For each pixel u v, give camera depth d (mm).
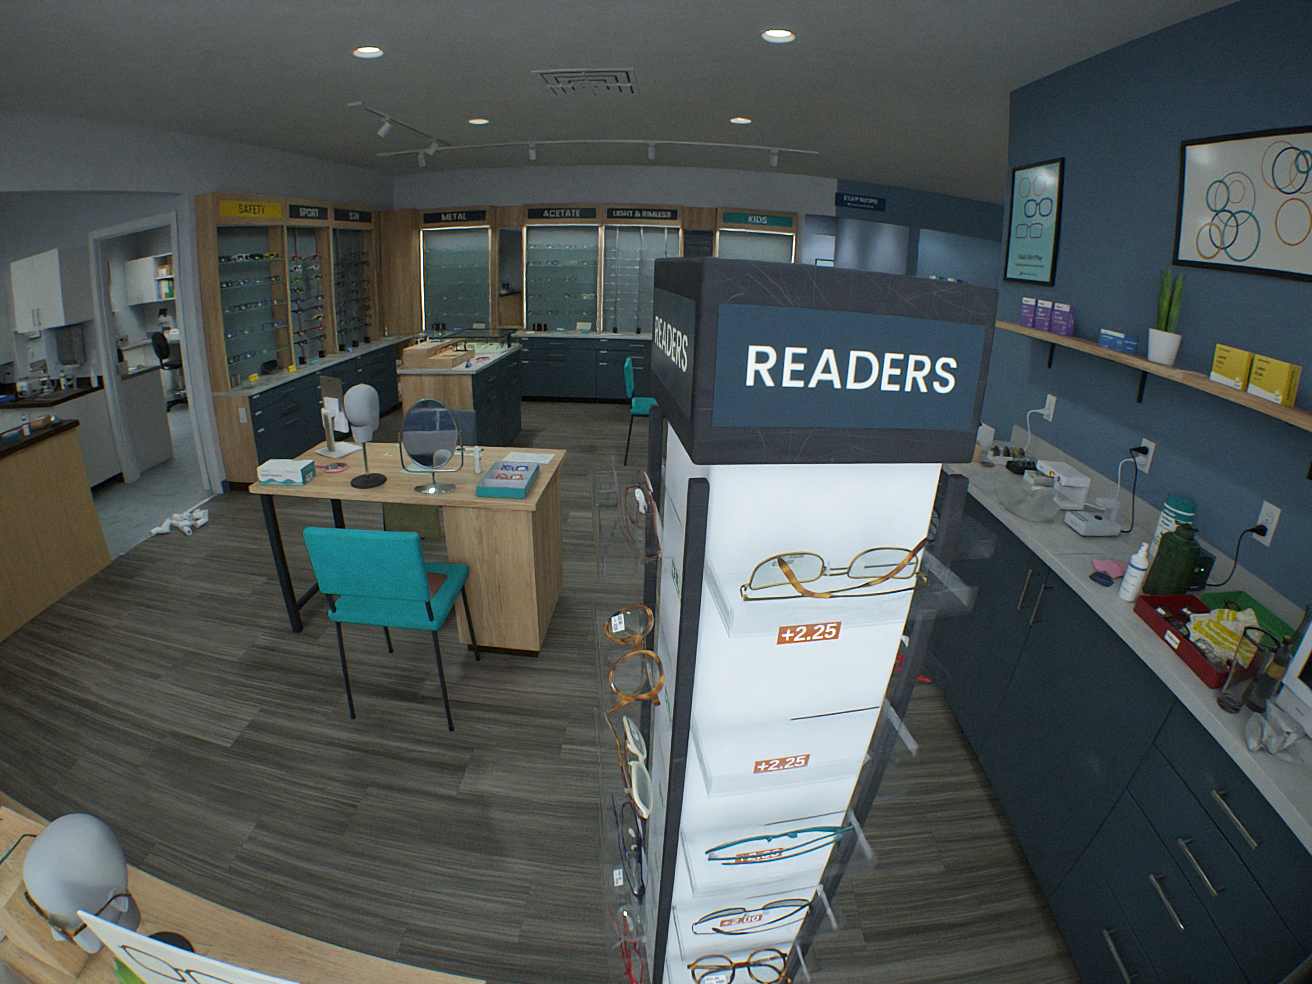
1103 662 1240
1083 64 1774
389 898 1356
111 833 633
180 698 1947
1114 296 1844
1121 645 1179
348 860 1450
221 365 3688
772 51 2453
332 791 1689
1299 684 741
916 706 2225
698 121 4041
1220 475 1337
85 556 2626
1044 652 1517
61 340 3498
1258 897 587
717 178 6211
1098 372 1978
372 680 2257
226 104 2628
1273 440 1123
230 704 1981
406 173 6189
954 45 2004
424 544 3433
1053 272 2235
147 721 1783
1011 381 2678
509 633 2430
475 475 2410
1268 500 1139
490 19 2091
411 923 1293
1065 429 2217
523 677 2371
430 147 4385
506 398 4888
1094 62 1701
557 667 2448
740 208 6139
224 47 1847
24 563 2154
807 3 1862
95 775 1463
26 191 1872
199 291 3489
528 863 1539
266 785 1651
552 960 1246
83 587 2552
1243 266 1170
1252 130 1032
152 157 2743
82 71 1556
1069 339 1890
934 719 2144
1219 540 1328
